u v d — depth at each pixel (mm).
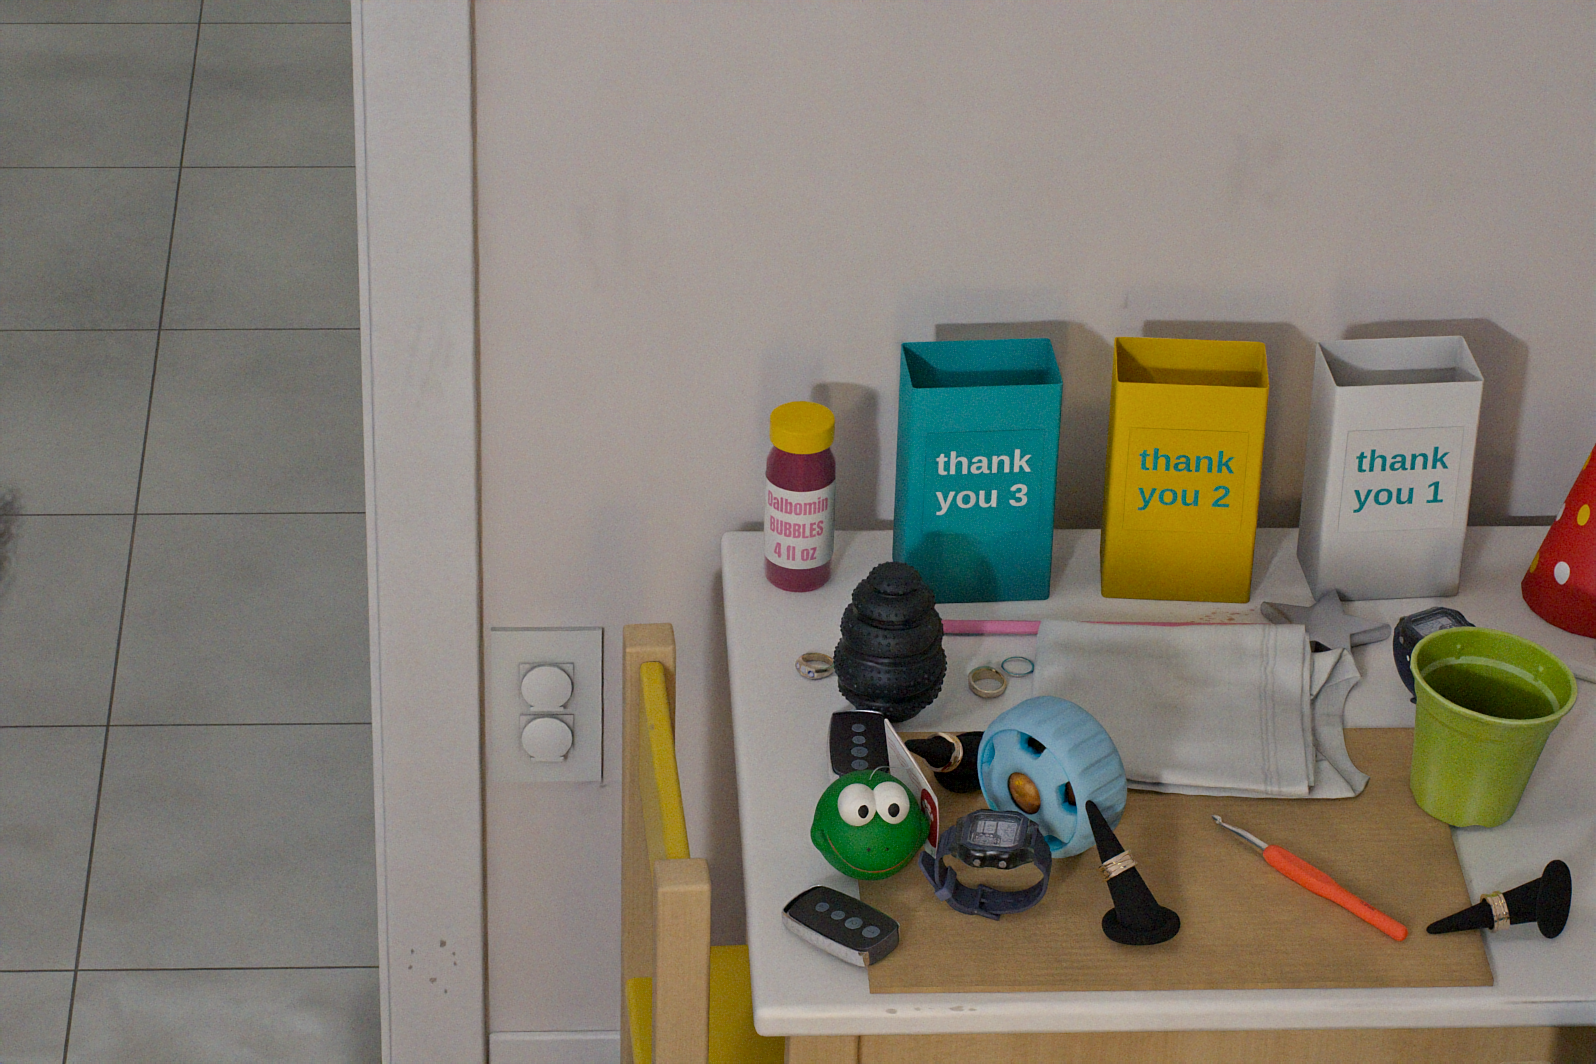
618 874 3020
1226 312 2816
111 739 3512
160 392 3951
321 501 3808
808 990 2454
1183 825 2581
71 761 3487
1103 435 2858
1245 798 2604
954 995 2453
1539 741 2557
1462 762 2558
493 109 2719
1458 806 2577
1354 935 2498
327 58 4498
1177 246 2790
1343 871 2548
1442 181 2775
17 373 3973
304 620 3657
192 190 4262
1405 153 2763
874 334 2812
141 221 4209
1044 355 2753
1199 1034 2499
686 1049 2555
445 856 2992
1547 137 2762
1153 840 2568
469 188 2734
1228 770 2610
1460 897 2530
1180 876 2540
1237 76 2731
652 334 2805
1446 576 2786
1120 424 2719
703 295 2792
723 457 2854
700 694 2947
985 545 2756
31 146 4328
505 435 2838
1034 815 2526
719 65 2711
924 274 2792
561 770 2967
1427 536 2769
